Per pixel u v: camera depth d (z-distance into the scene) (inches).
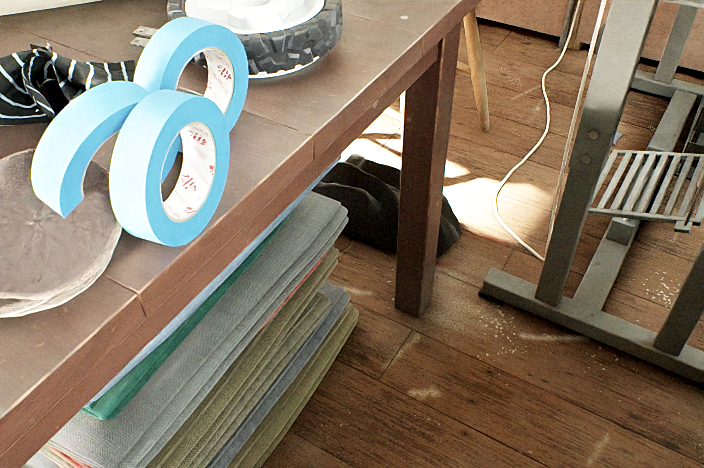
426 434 48.52
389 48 31.14
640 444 47.86
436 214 49.49
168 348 34.58
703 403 50.20
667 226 63.99
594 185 45.55
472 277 59.49
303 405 48.94
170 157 22.71
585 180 45.44
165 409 34.01
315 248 42.40
